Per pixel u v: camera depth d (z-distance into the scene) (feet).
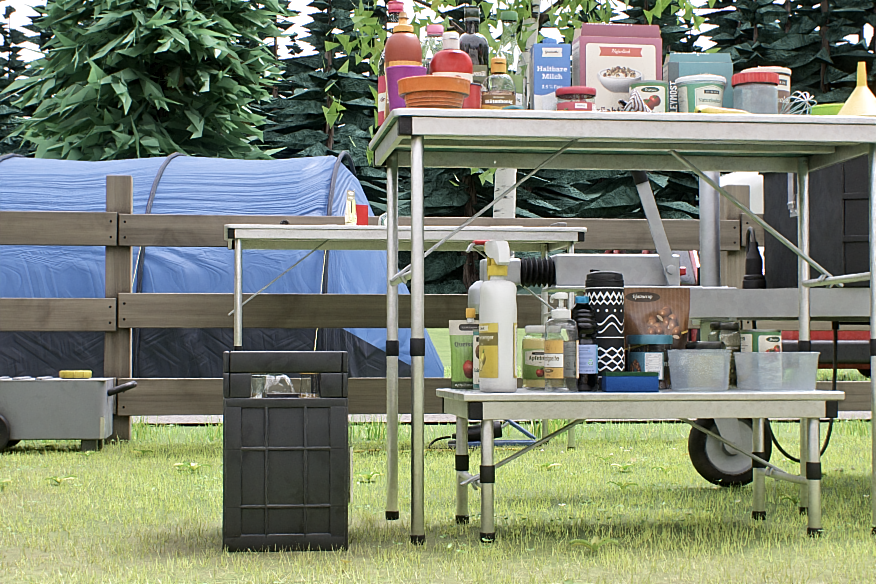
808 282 10.194
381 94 10.016
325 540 8.424
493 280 8.959
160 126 82.635
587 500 11.319
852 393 19.408
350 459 9.597
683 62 10.299
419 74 9.419
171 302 18.421
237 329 16.467
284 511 8.412
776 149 9.896
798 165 10.350
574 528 9.502
